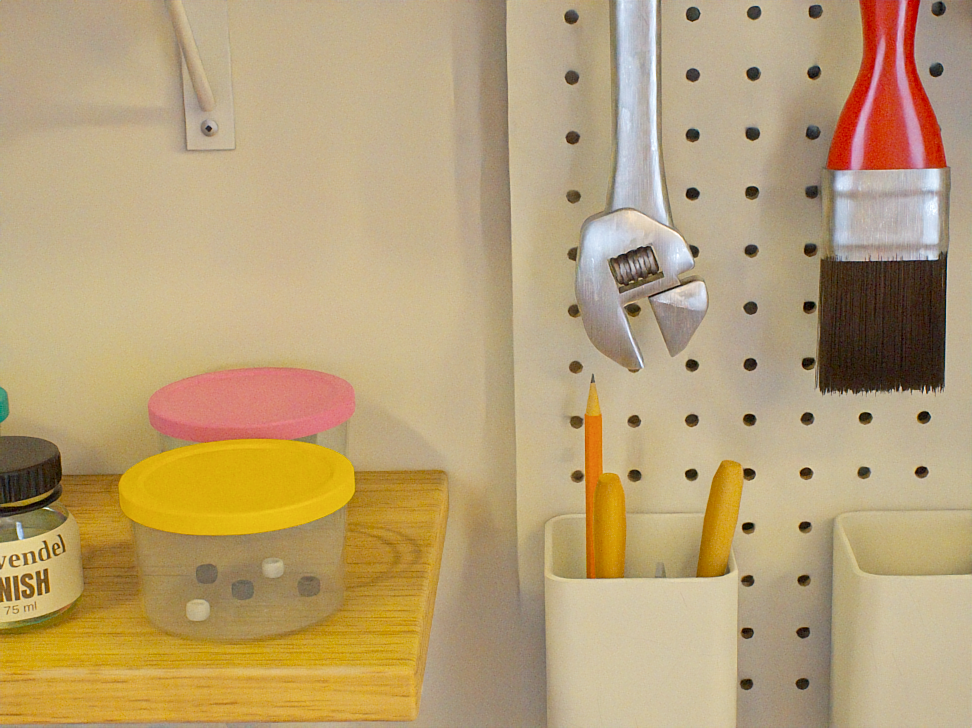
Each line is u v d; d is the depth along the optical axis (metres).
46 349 0.906
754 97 0.837
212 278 0.894
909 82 0.794
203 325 0.900
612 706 0.827
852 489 0.882
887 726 0.825
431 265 0.888
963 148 0.839
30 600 0.734
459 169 0.876
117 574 0.796
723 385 0.871
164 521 0.713
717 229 0.853
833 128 0.839
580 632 0.819
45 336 0.904
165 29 0.864
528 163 0.848
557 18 0.831
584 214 0.853
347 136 0.874
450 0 0.856
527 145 0.846
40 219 0.889
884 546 0.885
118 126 0.876
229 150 0.877
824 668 0.906
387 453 0.913
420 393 0.905
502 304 0.892
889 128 0.797
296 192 0.881
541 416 0.878
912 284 0.812
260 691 0.707
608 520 0.803
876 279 0.812
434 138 0.873
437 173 0.877
